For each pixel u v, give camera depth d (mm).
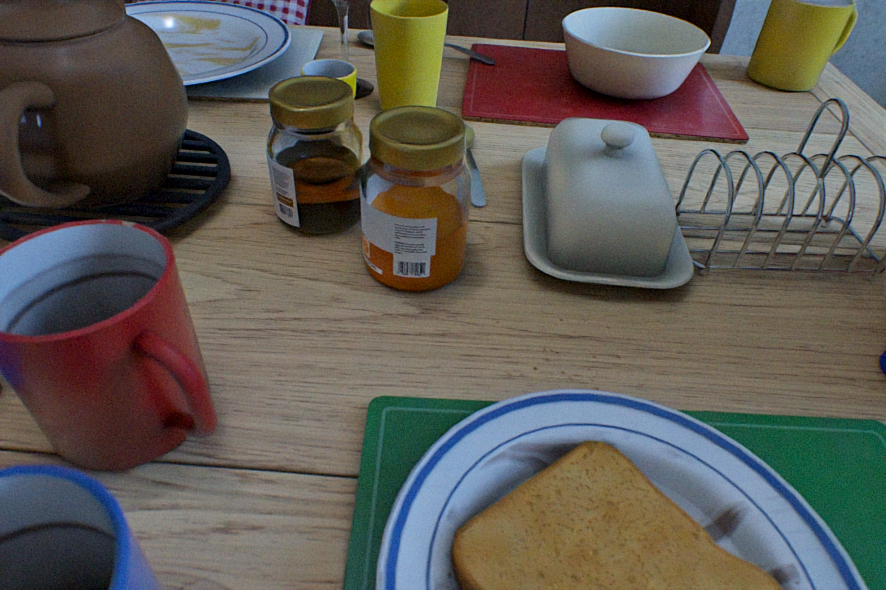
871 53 1333
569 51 645
